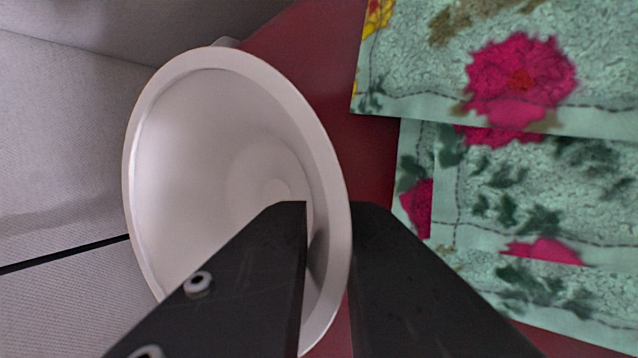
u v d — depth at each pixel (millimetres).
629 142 69
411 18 89
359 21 112
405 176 103
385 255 70
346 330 138
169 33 269
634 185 70
